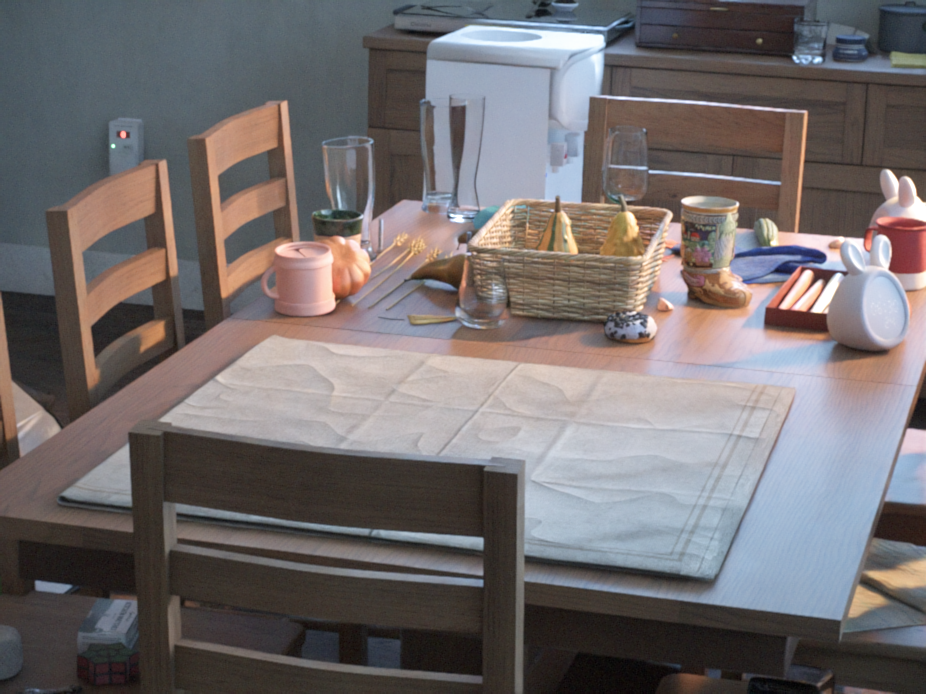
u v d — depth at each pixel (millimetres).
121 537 2680
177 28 6433
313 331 3522
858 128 5535
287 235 4357
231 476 2404
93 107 6555
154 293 3795
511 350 3453
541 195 5142
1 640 3014
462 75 5129
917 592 3374
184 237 6582
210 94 6456
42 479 2840
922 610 3330
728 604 2515
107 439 2996
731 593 2546
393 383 3237
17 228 6709
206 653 2499
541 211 3943
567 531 2681
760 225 4163
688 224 3742
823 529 2750
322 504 2380
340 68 6341
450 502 2358
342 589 2416
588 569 2603
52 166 6632
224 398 3148
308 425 3044
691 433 3044
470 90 5132
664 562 2595
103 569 2766
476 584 2398
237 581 2450
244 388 3195
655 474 2883
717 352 3475
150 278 3732
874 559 3535
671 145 5661
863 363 3441
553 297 3606
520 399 3183
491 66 5104
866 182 5562
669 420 3103
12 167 6665
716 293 3730
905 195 3960
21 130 6630
